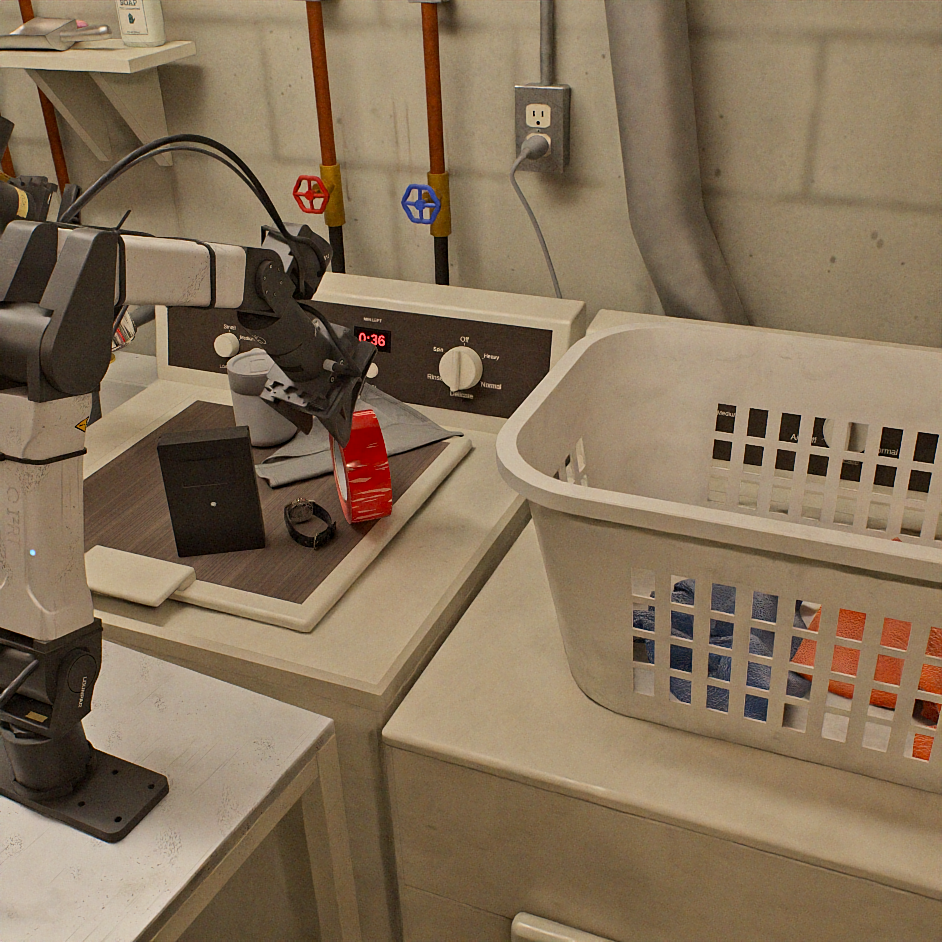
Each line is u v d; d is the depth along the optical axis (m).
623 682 1.040
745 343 1.179
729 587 1.207
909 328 1.502
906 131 1.391
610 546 0.944
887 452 1.364
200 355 1.748
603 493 0.906
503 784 1.039
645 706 1.048
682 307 1.504
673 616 1.147
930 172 1.402
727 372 1.197
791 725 1.047
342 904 1.114
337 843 1.078
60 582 0.893
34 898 0.858
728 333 1.185
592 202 1.594
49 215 2.006
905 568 0.819
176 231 1.911
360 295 1.618
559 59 1.518
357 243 1.780
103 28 1.594
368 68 1.633
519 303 1.557
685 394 1.223
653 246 1.482
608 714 1.074
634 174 1.451
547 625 1.199
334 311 1.637
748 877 0.971
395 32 1.591
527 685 1.115
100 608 1.255
